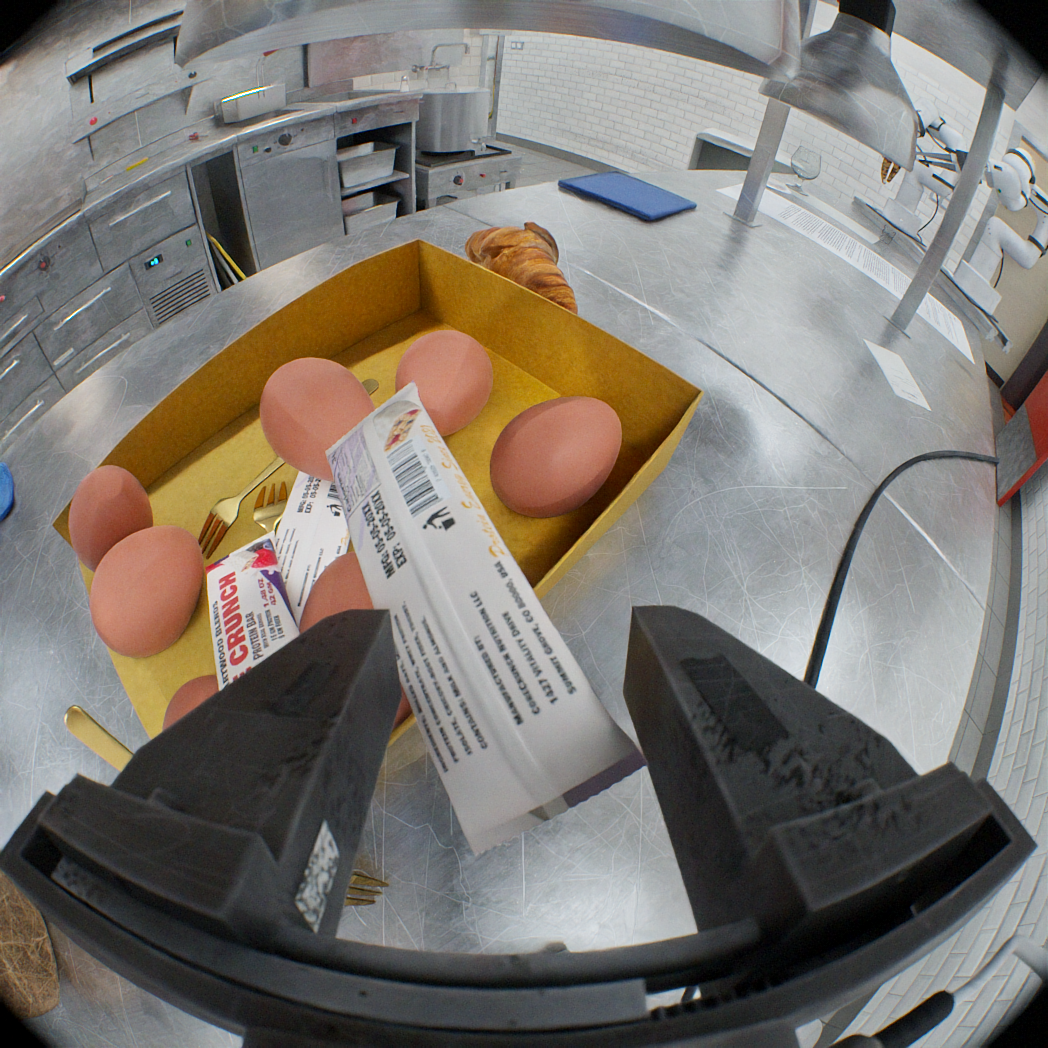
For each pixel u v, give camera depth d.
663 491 0.293
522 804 0.092
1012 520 1.623
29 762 0.149
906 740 0.211
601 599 0.252
